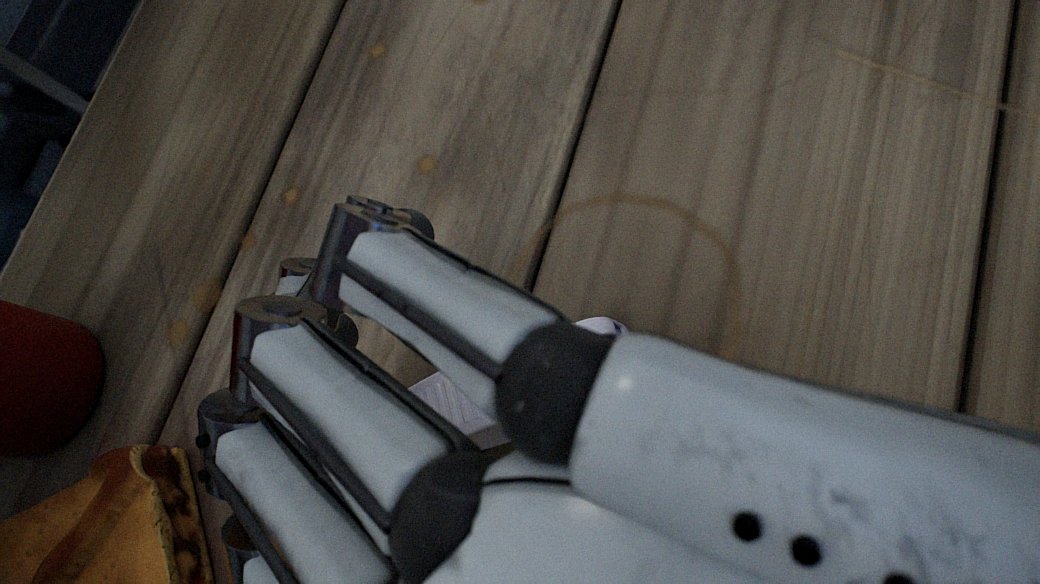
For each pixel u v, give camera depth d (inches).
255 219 10.62
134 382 10.27
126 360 10.46
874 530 2.13
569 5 10.12
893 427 2.31
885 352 7.24
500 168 9.53
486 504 2.72
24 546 8.85
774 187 8.22
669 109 9.02
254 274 10.25
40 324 9.72
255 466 4.38
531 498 2.65
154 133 12.02
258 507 4.21
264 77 11.63
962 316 7.13
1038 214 7.23
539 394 2.55
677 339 7.97
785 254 7.91
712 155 8.61
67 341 9.98
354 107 10.76
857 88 8.32
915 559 2.10
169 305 10.57
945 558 2.08
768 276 7.89
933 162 7.75
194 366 10.02
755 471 2.25
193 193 11.23
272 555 3.88
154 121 12.13
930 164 7.75
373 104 10.66
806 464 2.23
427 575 2.76
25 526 8.93
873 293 7.48
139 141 12.07
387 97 10.62
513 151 9.56
